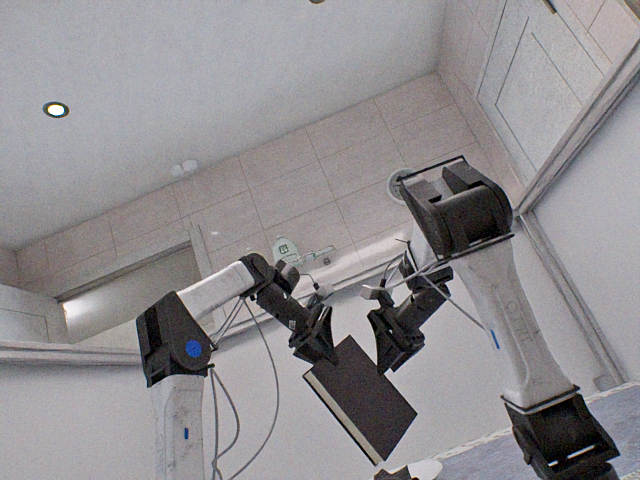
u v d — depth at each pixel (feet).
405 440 4.246
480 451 3.600
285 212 7.069
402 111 7.237
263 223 7.078
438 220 1.559
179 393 1.908
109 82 5.164
